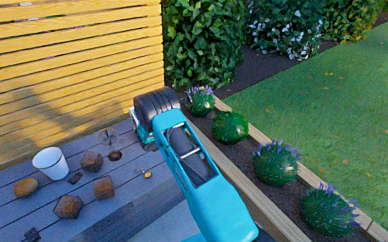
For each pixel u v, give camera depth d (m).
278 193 1.258
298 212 1.180
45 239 0.831
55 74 1.006
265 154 1.211
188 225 1.416
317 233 1.103
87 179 1.033
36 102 1.031
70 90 1.102
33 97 1.011
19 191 0.907
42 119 1.104
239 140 1.427
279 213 1.124
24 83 0.947
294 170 1.136
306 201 1.098
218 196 0.376
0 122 0.984
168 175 1.080
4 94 0.926
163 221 1.424
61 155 0.956
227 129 1.384
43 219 0.885
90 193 0.982
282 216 1.113
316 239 1.081
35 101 1.025
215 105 1.773
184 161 0.408
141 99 0.446
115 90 1.283
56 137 1.223
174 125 0.448
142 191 1.006
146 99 0.449
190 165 0.415
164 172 1.091
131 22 1.083
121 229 1.143
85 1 0.902
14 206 0.915
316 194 1.092
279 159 1.160
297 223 1.134
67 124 1.216
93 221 0.892
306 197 1.115
